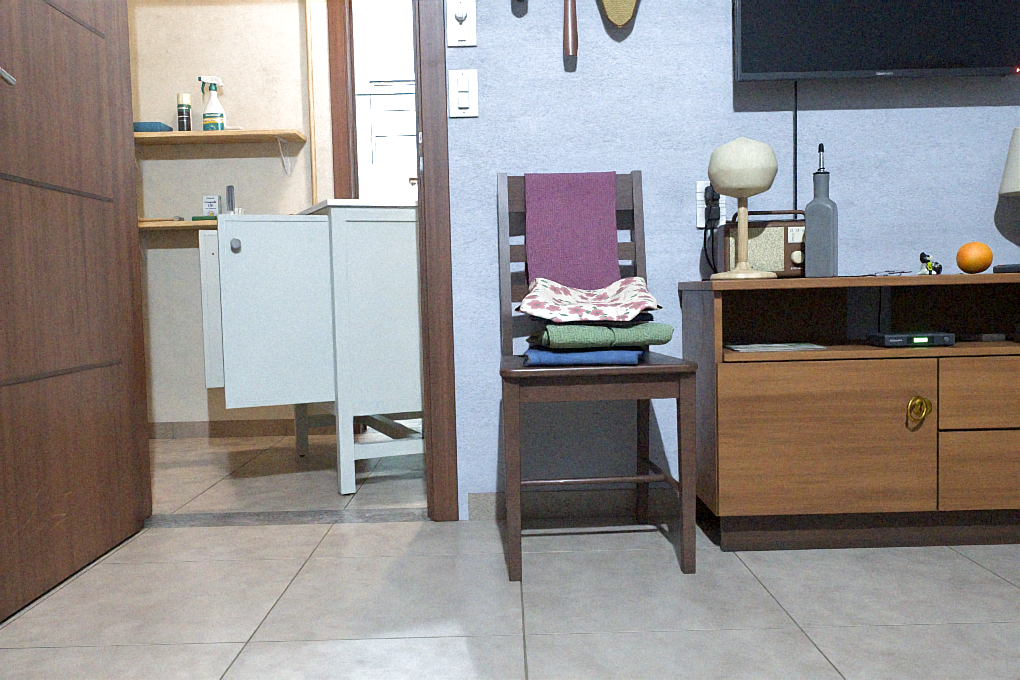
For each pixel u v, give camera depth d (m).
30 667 1.489
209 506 2.598
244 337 2.590
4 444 1.710
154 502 2.665
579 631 1.586
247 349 2.595
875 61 2.198
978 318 2.330
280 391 2.639
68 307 1.974
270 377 2.625
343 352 2.659
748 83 2.308
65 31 1.992
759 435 1.970
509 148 2.314
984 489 1.980
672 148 2.316
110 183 2.202
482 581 1.871
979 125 2.317
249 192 3.803
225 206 3.806
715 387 1.982
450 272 2.321
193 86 3.775
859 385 1.965
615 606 1.706
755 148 1.931
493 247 2.329
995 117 2.316
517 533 1.859
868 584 1.793
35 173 1.849
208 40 3.764
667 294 2.339
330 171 3.800
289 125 3.787
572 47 2.244
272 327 2.621
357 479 2.921
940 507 1.982
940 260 2.337
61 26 1.974
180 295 3.828
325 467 3.136
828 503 1.980
